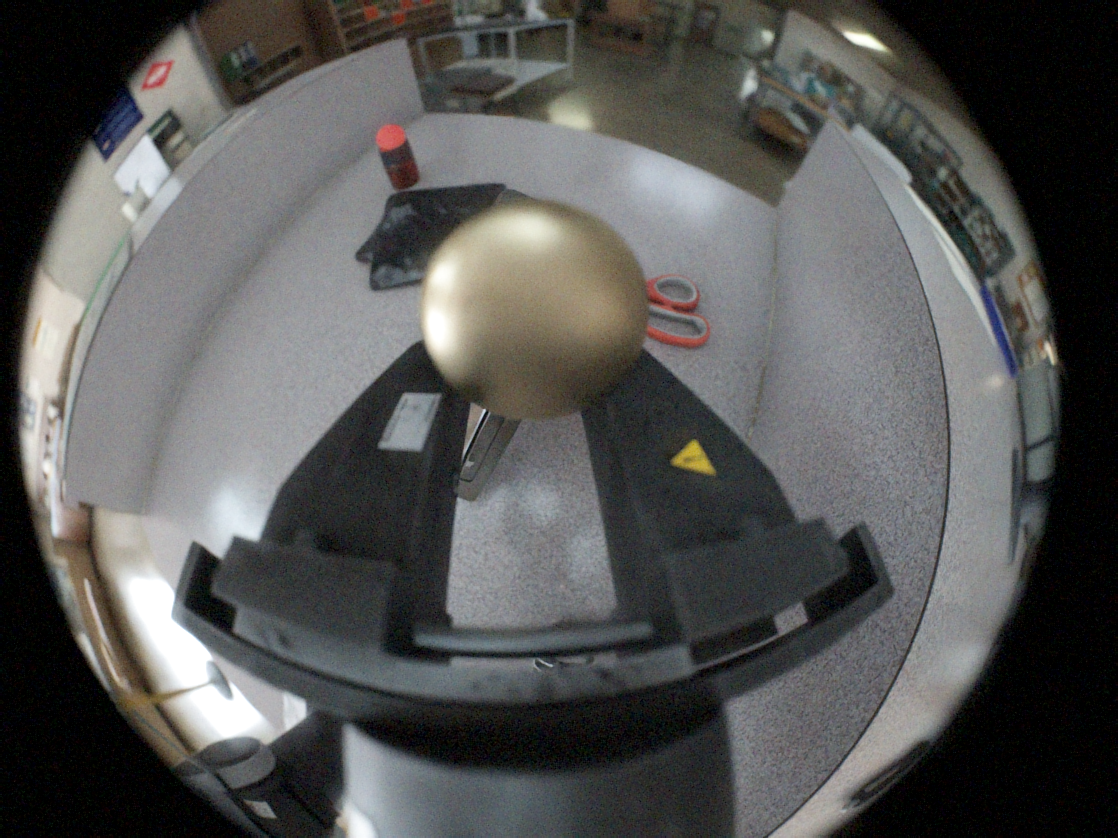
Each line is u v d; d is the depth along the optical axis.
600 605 0.192
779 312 0.248
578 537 0.209
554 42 3.503
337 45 1.059
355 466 0.055
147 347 0.183
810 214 0.210
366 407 0.068
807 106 1.269
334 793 0.054
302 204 0.341
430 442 0.061
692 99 2.352
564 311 0.058
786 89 1.246
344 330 0.265
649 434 0.063
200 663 0.677
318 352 0.259
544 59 2.847
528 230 0.052
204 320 0.270
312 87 0.213
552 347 0.061
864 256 0.120
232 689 0.672
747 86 3.140
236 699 0.647
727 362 0.247
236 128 0.201
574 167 0.336
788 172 1.875
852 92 2.412
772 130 1.789
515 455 0.227
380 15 1.025
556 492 0.219
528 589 0.198
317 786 0.051
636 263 0.058
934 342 0.058
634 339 0.064
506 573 0.201
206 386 0.254
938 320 0.059
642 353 0.087
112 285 0.107
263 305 0.285
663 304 0.257
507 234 0.052
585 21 5.785
